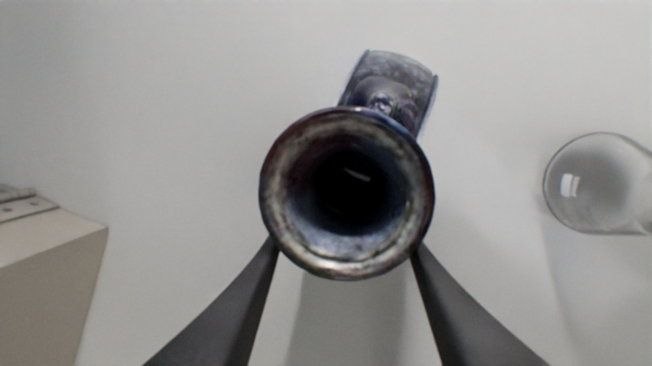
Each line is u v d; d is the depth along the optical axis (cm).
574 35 26.3
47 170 33.0
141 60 30.7
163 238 32.3
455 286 10.9
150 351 33.8
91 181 32.6
